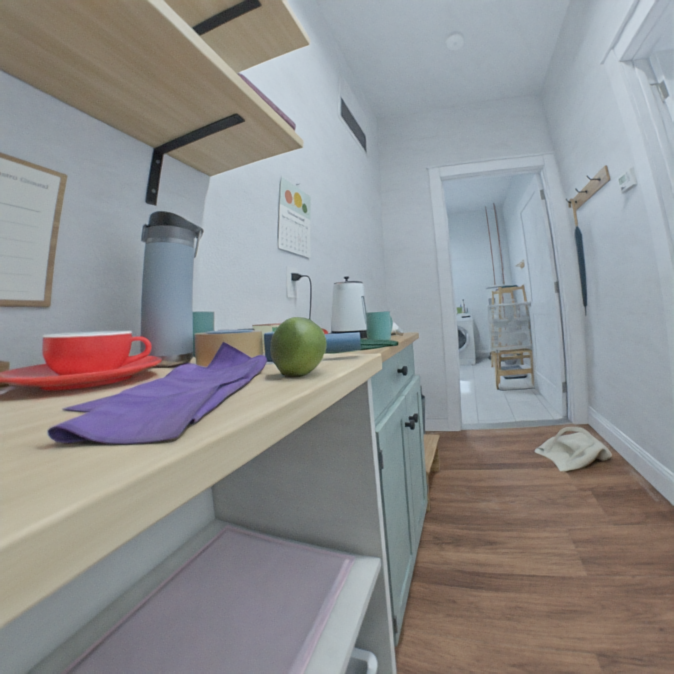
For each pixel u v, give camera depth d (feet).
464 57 5.914
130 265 1.499
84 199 1.262
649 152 3.271
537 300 8.584
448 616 2.114
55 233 1.102
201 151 1.801
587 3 3.940
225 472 0.494
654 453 3.501
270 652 0.873
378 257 7.072
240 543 1.458
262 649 0.882
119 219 1.446
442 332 7.017
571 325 6.240
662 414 3.365
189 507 1.538
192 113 1.422
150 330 1.197
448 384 6.761
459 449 5.588
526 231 9.186
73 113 1.204
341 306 3.442
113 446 0.419
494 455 5.150
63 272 1.152
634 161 3.647
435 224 7.318
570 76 5.135
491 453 5.246
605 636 1.756
